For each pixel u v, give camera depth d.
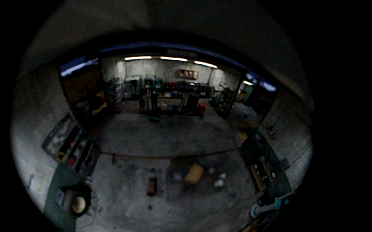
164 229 0.934
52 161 0.732
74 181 1.164
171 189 1.224
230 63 2.644
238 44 0.534
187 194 1.138
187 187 1.245
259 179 1.322
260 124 2.009
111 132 3.212
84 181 1.525
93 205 1.085
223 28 0.345
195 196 1.093
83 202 0.897
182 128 3.662
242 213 0.826
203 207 1.336
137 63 5.286
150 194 1.609
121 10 0.254
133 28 0.647
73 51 0.729
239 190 1.464
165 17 0.389
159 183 1.937
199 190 1.178
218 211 1.148
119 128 3.429
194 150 2.817
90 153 1.908
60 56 0.678
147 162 2.419
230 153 2.623
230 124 4.013
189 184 1.290
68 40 0.329
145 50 2.488
